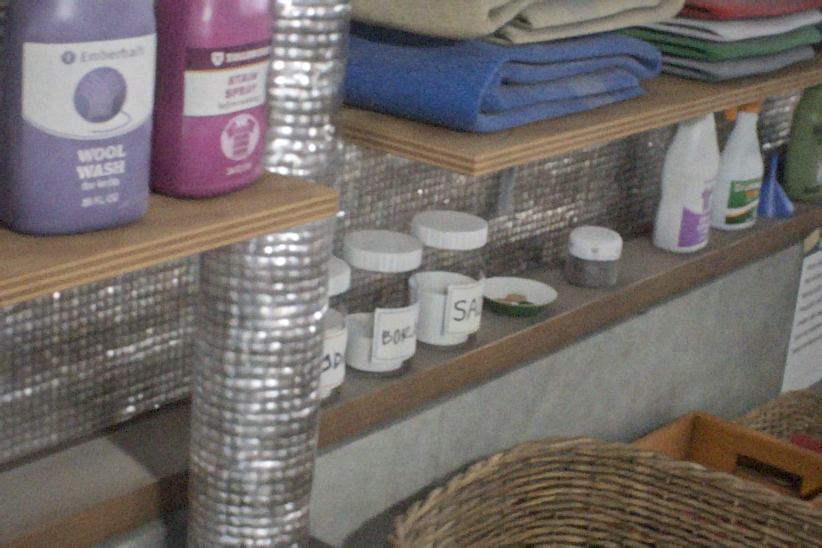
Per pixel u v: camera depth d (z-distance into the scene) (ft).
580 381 6.228
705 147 6.780
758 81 5.345
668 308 6.669
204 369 4.214
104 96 3.174
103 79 3.160
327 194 3.666
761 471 6.864
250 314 4.098
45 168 3.148
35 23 3.057
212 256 4.104
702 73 5.226
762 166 7.302
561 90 4.553
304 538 4.419
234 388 4.171
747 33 5.199
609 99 4.770
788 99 8.015
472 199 6.007
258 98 3.595
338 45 3.967
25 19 3.061
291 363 4.168
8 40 3.099
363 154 5.399
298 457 4.287
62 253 3.128
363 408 5.197
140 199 3.327
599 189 6.713
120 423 4.825
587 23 4.567
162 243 3.285
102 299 4.615
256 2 3.501
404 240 5.321
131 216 3.318
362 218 5.493
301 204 3.603
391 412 5.329
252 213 3.481
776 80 5.412
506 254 6.295
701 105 5.016
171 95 3.461
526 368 5.875
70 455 4.592
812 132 7.738
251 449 4.220
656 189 7.133
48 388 4.537
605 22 4.628
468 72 4.246
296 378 4.196
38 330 4.449
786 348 7.841
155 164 3.515
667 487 5.556
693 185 6.775
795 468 6.619
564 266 6.592
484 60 4.264
